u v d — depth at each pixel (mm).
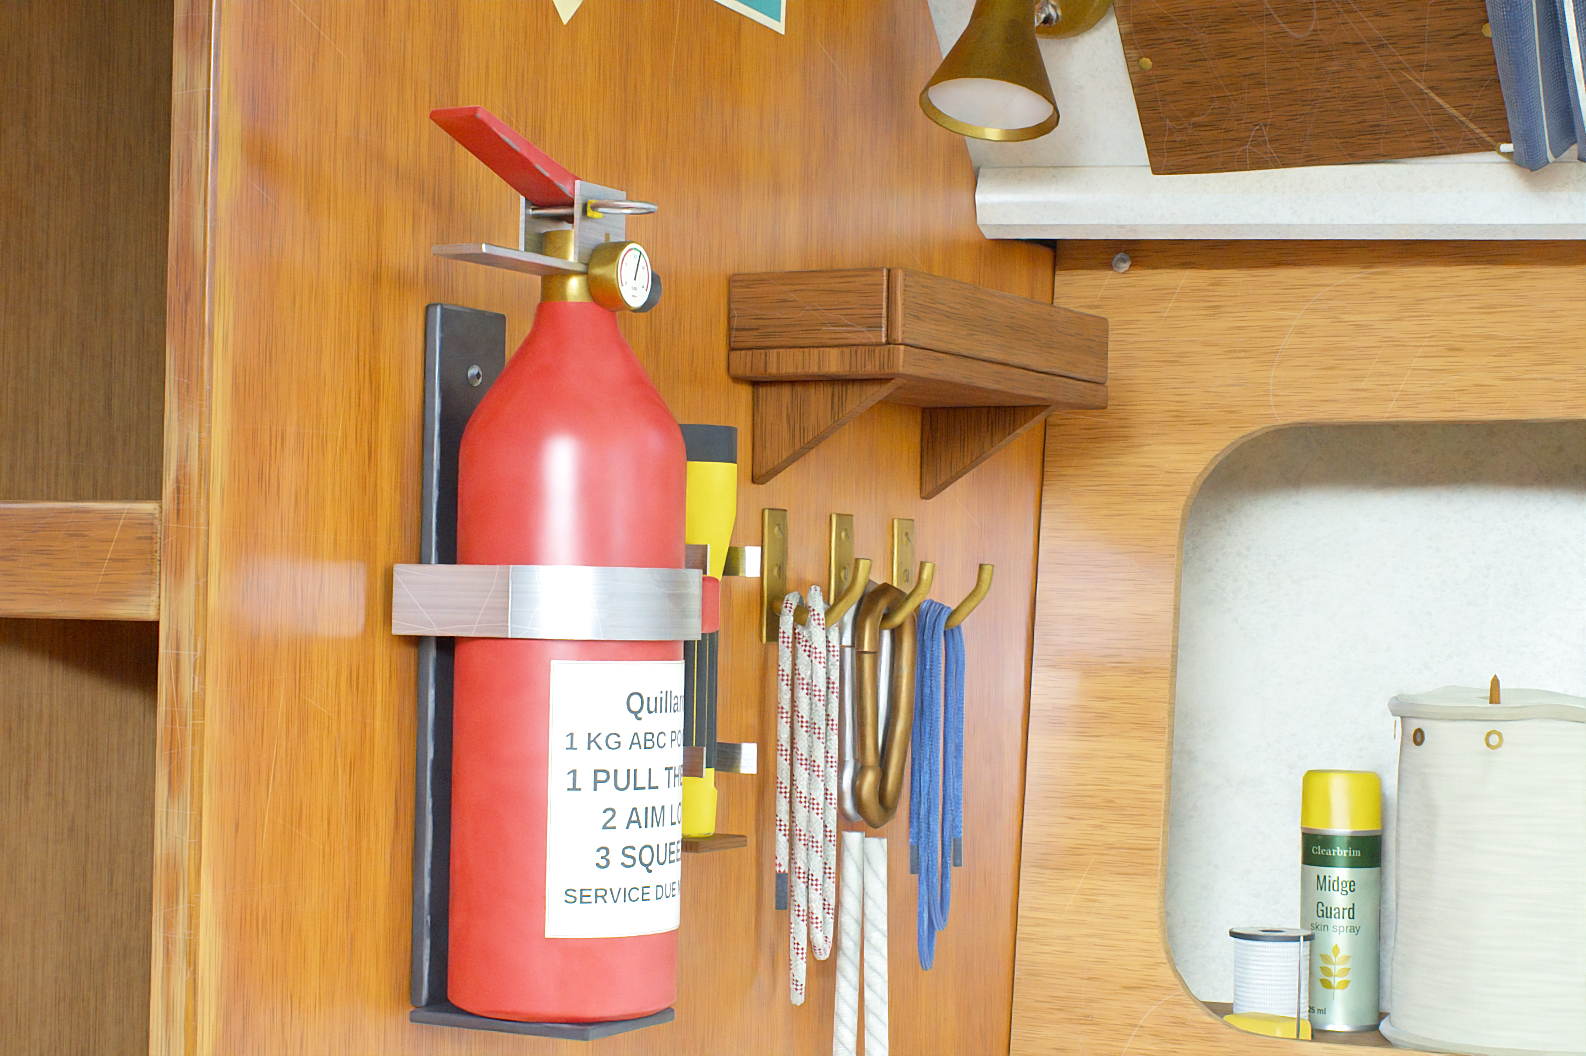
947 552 1427
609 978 985
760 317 1220
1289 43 1350
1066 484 1522
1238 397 1483
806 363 1209
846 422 1237
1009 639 1495
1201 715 1703
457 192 1052
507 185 1081
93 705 1073
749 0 1244
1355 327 1459
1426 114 1346
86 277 1068
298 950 971
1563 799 1404
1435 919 1442
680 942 1197
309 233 975
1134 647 1491
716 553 1143
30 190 1042
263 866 954
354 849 998
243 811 945
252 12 947
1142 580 1494
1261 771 1687
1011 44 1297
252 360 948
